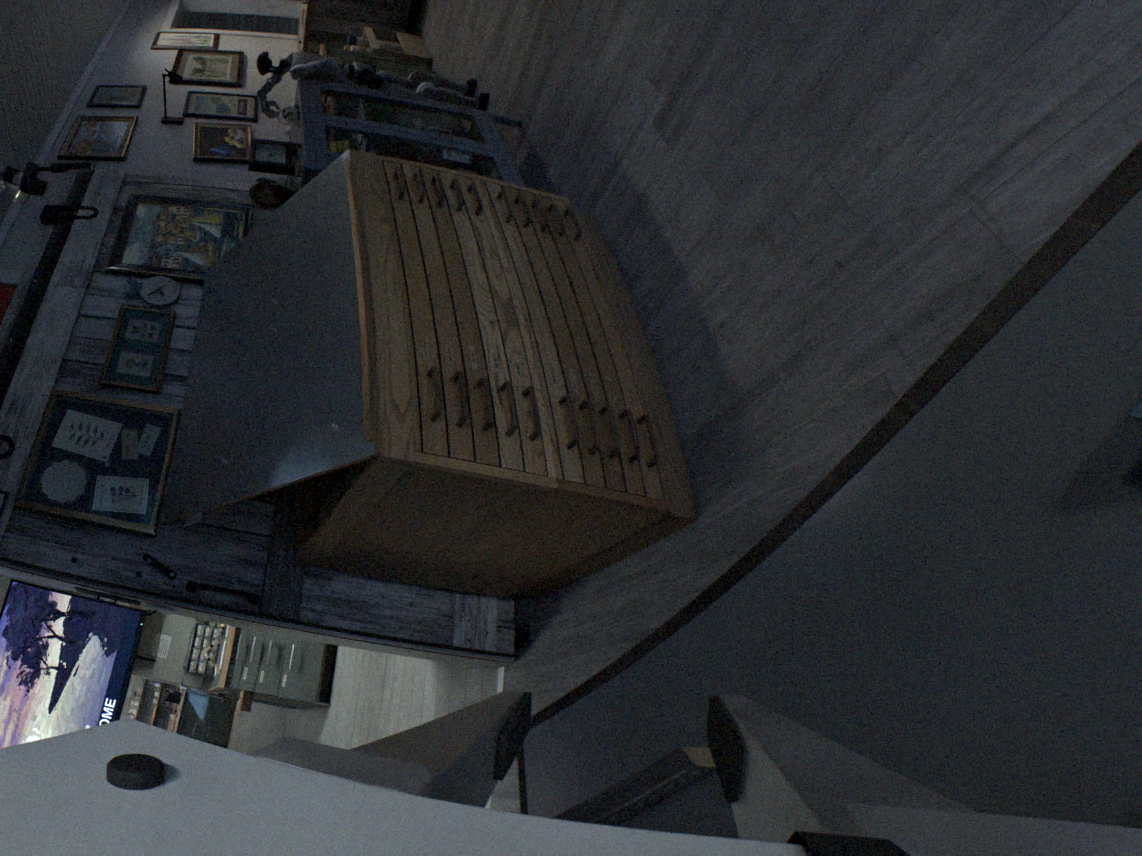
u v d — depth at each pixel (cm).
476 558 134.5
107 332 253.6
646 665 33.2
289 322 155.0
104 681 166.2
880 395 35.5
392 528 134.0
